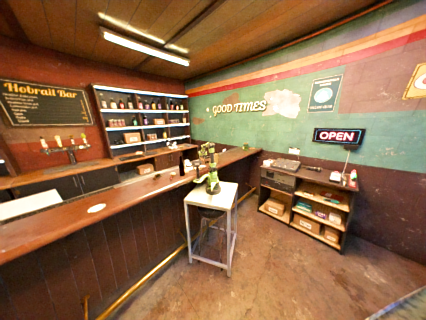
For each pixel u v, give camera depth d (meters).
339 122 1.832
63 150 2.251
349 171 1.868
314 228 1.901
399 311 0.631
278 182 2.064
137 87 3.106
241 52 2.297
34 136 2.268
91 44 2.047
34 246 0.768
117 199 1.129
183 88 3.926
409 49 1.451
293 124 2.199
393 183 1.660
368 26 1.571
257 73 2.429
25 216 1.021
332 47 1.755
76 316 1.190
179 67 2.891
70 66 2.401
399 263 1.690
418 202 1.594
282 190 2.047
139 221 1.389
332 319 1.242
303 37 1.919
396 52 1.491
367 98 1.645
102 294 1.284
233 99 2.884
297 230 2.054
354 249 1.801
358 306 1.328
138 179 1.539
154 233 1.537
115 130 2.934
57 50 2.287
